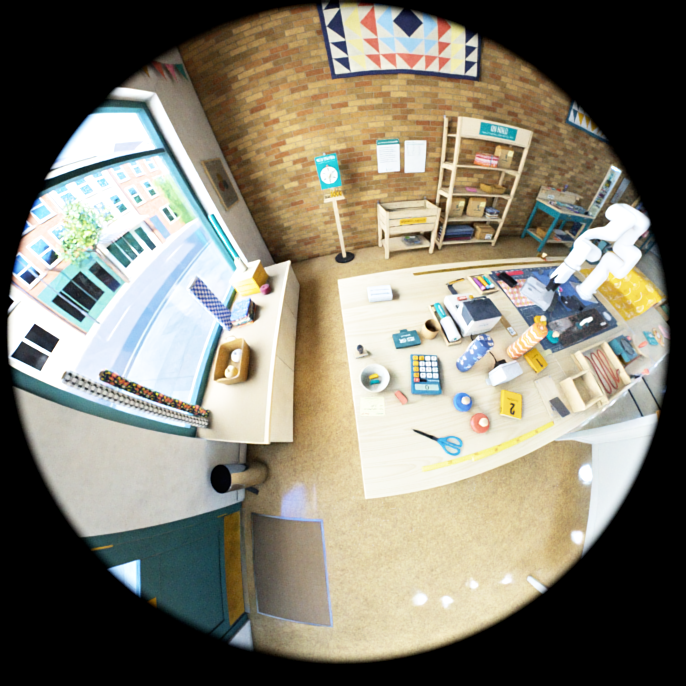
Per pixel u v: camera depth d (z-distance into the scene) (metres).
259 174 1.743
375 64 0.806
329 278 2.518
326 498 1.073
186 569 0.424
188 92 0.700
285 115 1.225
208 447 0.991
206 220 1.435
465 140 1.400
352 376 0.684
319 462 1.245
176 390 1.884
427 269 0.961
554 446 0.835
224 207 1.548
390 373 0.662
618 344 0.363
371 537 0.855
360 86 1.018
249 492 1.142
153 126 0.609
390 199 2.180
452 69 0.732
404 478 0.449
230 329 1.574
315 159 1.536
